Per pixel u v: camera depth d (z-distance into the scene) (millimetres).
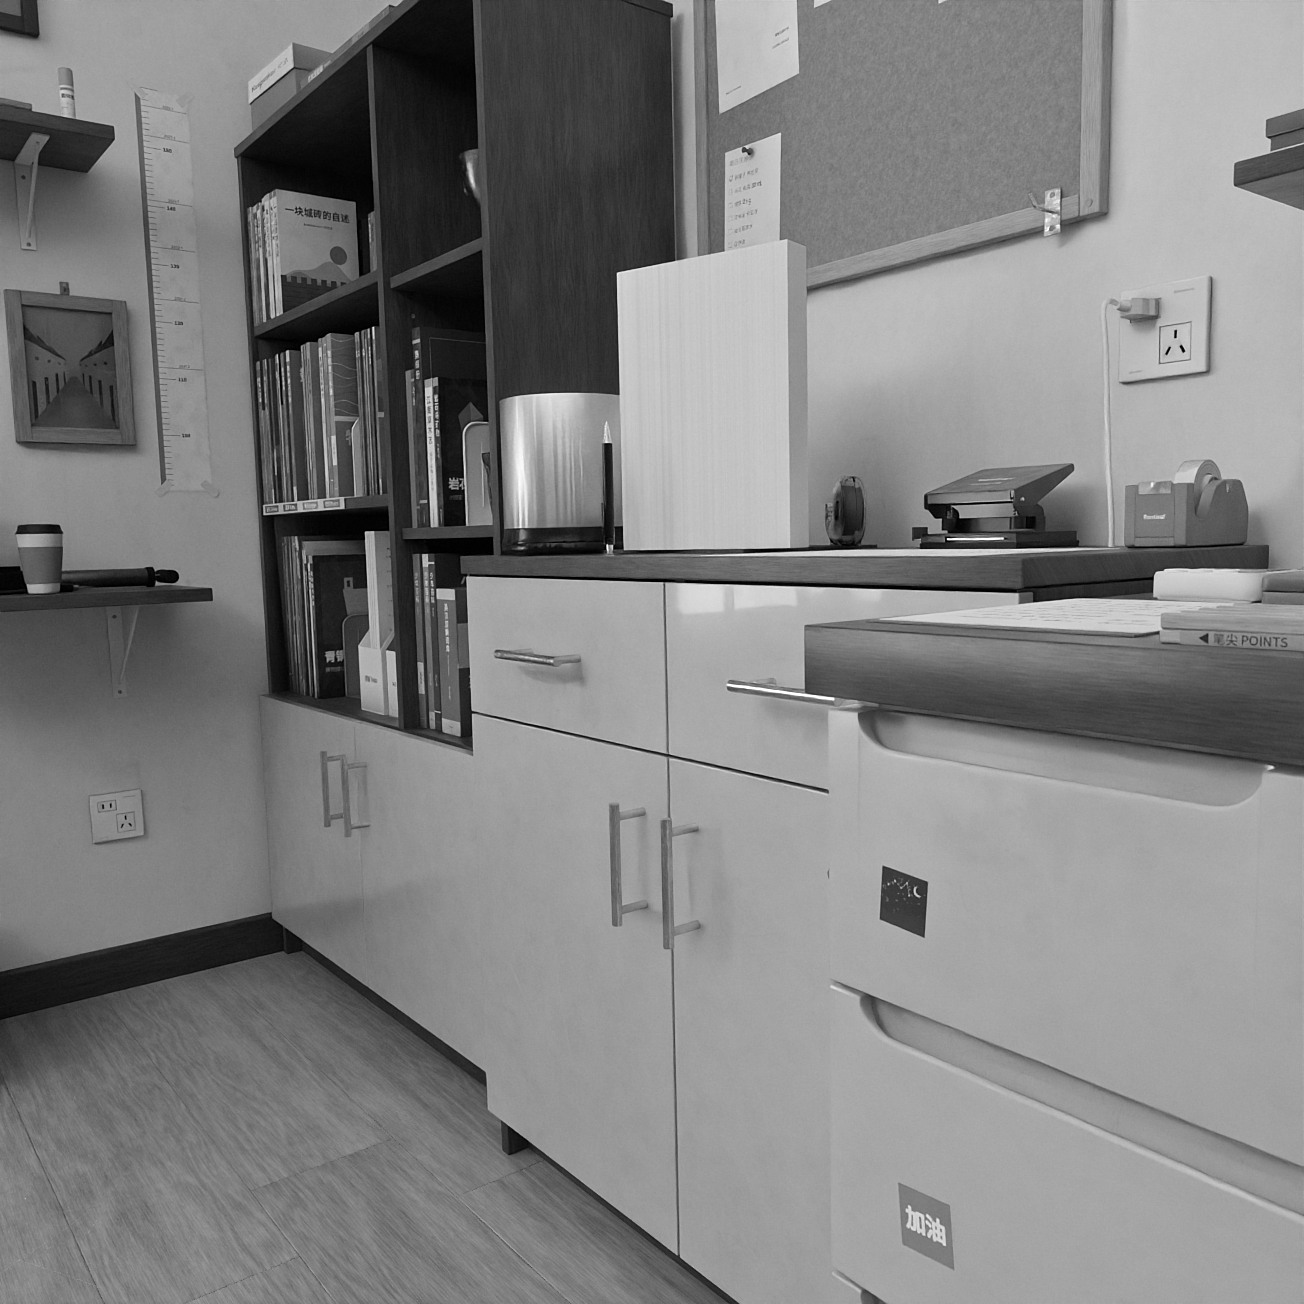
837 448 1408
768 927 1014
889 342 1330
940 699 549
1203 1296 474
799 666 956
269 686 2176
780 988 1008
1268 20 977
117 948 2058
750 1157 1060
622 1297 1202
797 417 1129
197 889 2148
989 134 1189
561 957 1298
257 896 2219
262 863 2220
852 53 1323
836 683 603
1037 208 1114
